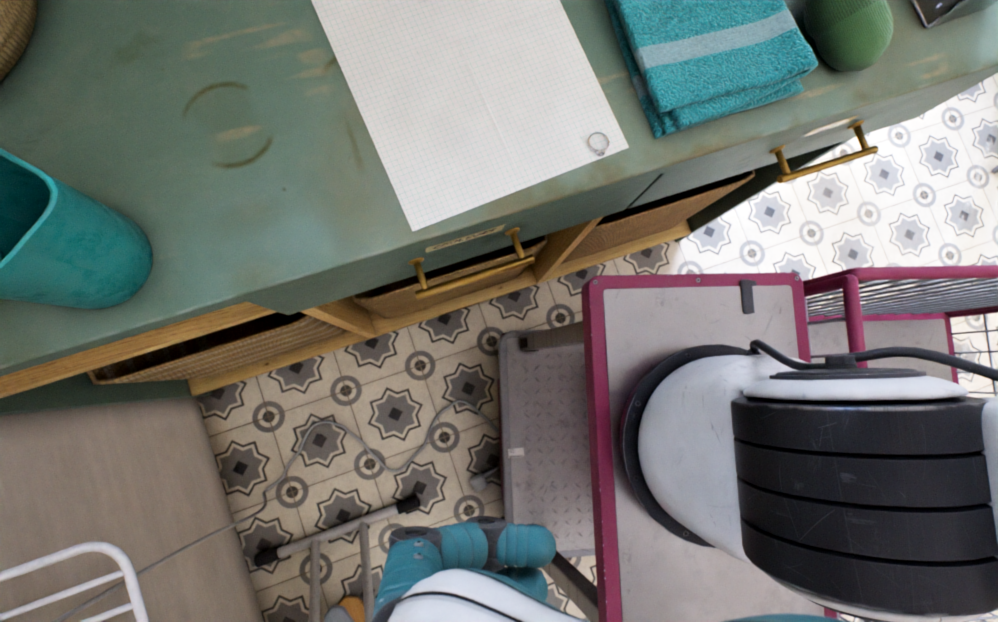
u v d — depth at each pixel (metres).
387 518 1.241
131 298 0.389
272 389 1.248
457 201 0.423
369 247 0.412
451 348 1.303
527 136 0.435
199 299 0.394
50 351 0.380
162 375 0.900
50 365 0.599
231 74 0.417
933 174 1.503
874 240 1.459
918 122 1.518
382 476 1.251
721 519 0.342
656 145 0.447
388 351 1.287
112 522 0.836
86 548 0.393
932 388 0.238
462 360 1.303
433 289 0.518
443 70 0.434
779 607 0.449
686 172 0.546
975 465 0.226
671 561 0.444
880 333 0.863
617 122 0.446
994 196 1.515
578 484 1.146
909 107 0.604
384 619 0.097
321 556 1.217
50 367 0.598
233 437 1.227
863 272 0.451
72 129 0.399
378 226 0.415
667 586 0.441
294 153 0.414
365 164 0.419
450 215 0.421
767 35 0.445
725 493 0.340
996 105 1.552
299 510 1.223
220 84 0.415
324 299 0.558
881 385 0.243
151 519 0.930
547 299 1.343
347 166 0.418
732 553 0.340
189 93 0.411
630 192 0.549
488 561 0.157
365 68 0.428
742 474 0.288
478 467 1.277
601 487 0.446
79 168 0.396
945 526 0.221
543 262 1.109
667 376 0.419
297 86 0.421
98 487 0.832
